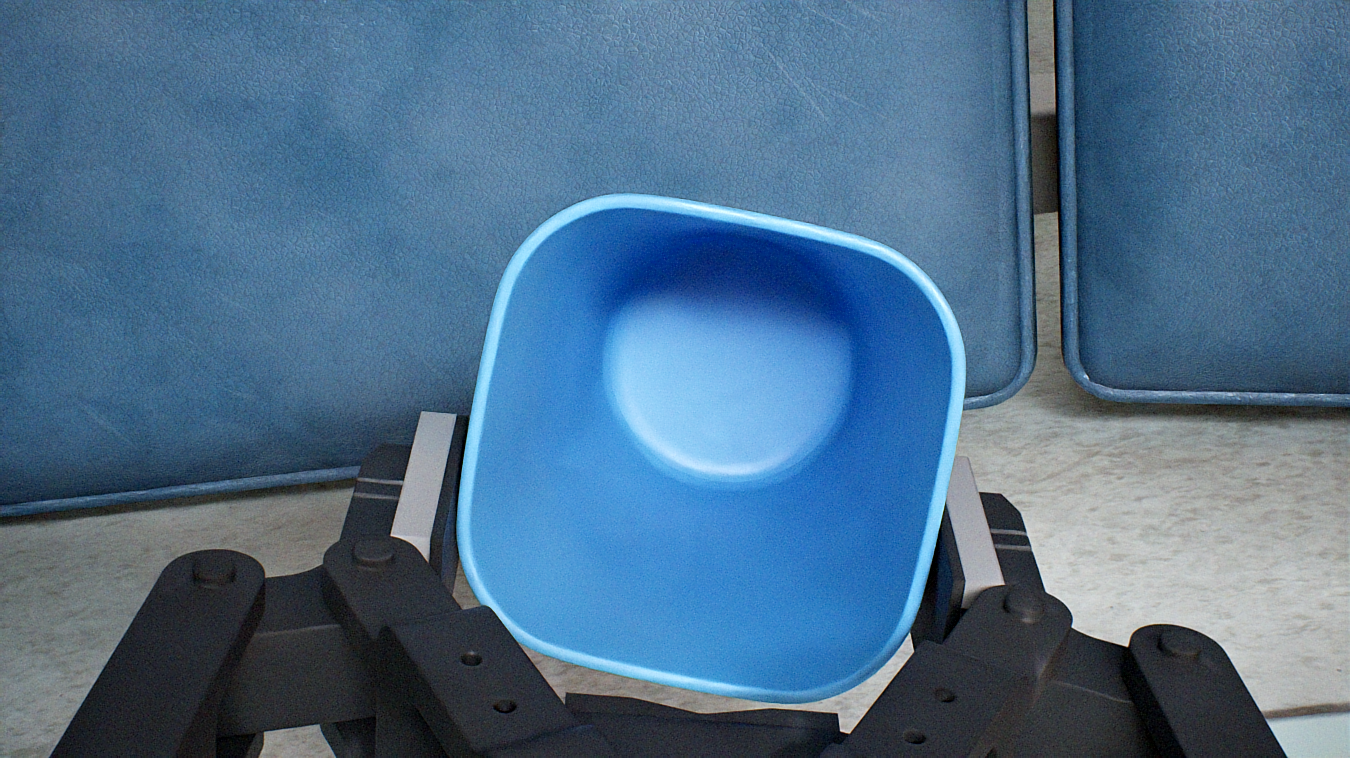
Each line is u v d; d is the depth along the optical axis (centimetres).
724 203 46.1
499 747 19.7
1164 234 46.2
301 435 48.9
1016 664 23.2
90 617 51.2
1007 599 24.2
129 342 47.3
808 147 45.5
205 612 22.5
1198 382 48.7
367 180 45.6
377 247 46.4
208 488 50.6
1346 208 44.7
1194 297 46.7
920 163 45.8
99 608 51.5
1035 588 24.8
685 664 26.8
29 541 54.8
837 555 30.5
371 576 23.5
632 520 32.5
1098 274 47.9
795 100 45.0
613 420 35.5
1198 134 44.7
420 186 45.7
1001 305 48.6
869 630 27.1
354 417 48.7
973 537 26.0
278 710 23.7
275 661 23.3
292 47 44.0
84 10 43.5
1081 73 45.7
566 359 31.8
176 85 44.4
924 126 45.4
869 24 44.2
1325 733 40.0
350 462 50.2
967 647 23.4
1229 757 21.9
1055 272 62.2
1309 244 45.3
